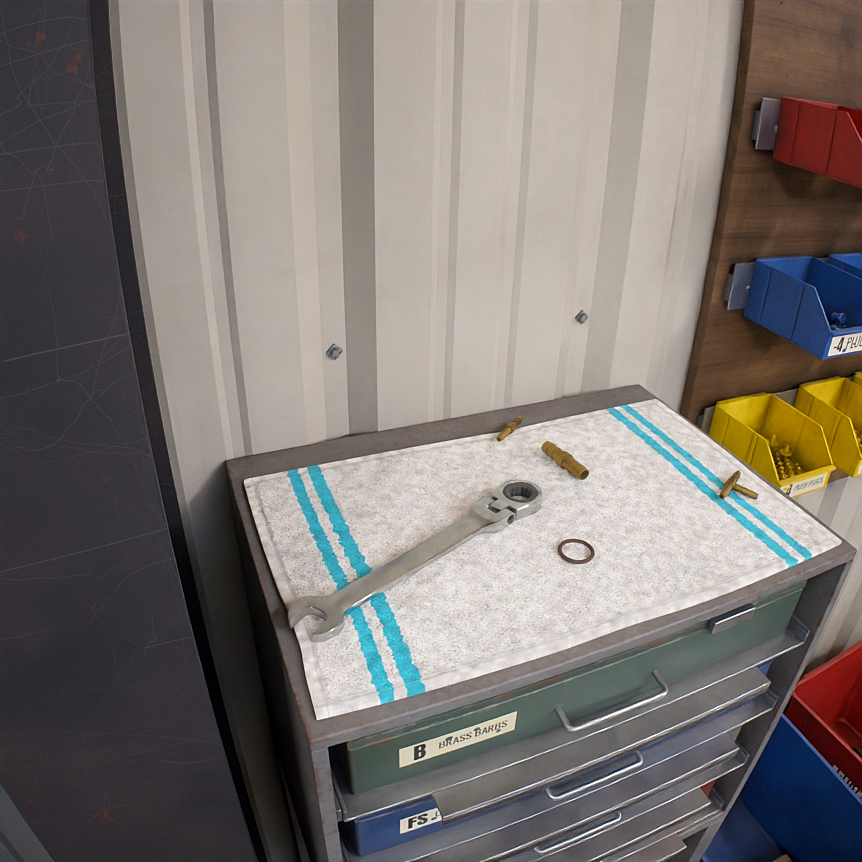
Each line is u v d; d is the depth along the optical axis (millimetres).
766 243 839
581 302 833
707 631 605
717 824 844
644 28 672
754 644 657
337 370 758
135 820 449
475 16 605
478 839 601
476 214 705
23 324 275
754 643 656
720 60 714
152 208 588
